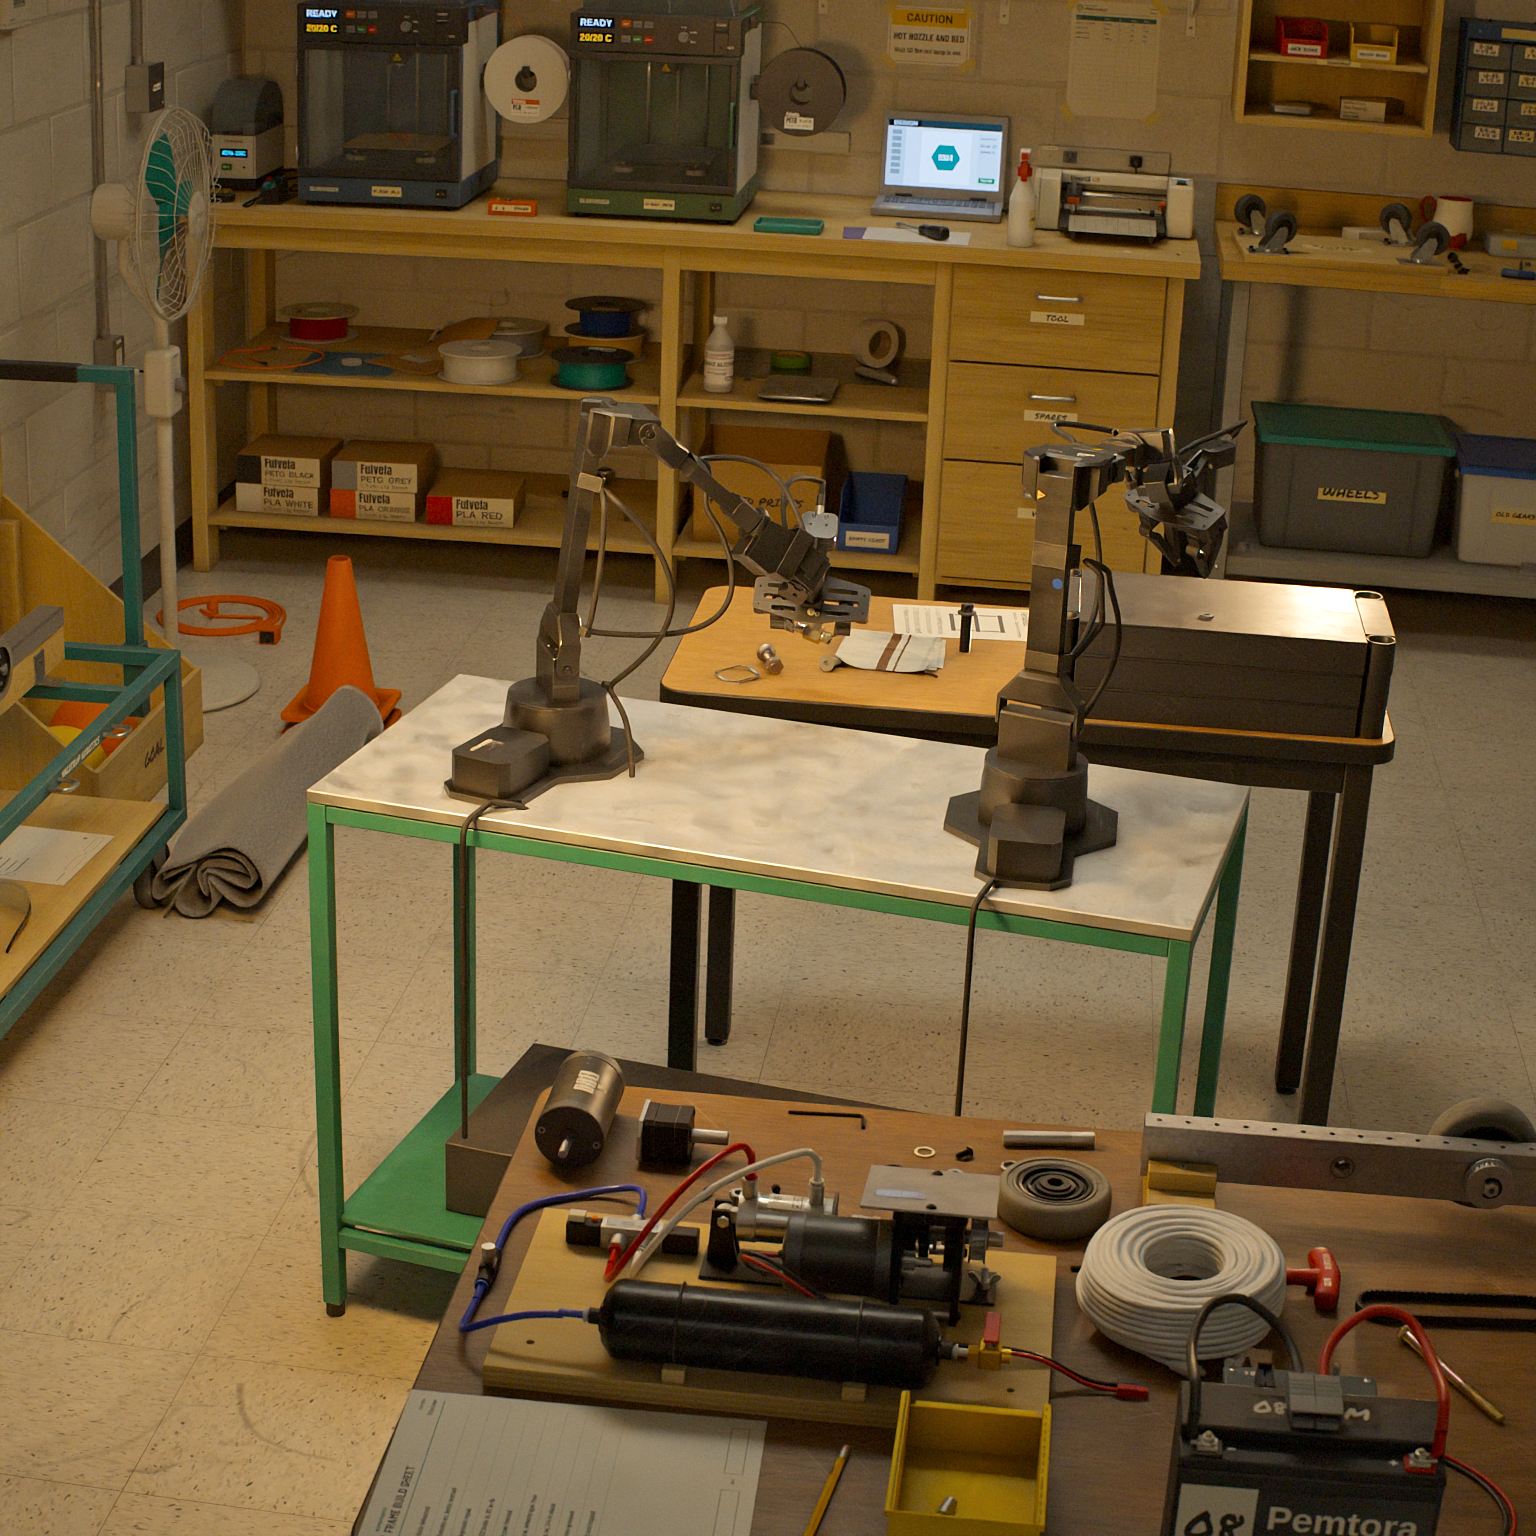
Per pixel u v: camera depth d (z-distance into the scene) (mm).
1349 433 6318
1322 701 3554
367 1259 3667
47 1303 3521
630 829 3185
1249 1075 4271
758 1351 2069
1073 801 3181
